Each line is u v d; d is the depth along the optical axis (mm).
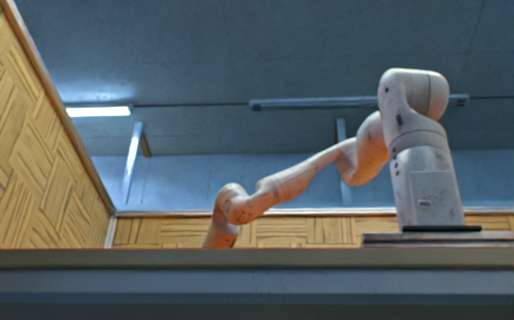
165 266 751
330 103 6347
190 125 6875
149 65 6098
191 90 6384
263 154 7254
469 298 712
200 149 7246
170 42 5825
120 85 6362
